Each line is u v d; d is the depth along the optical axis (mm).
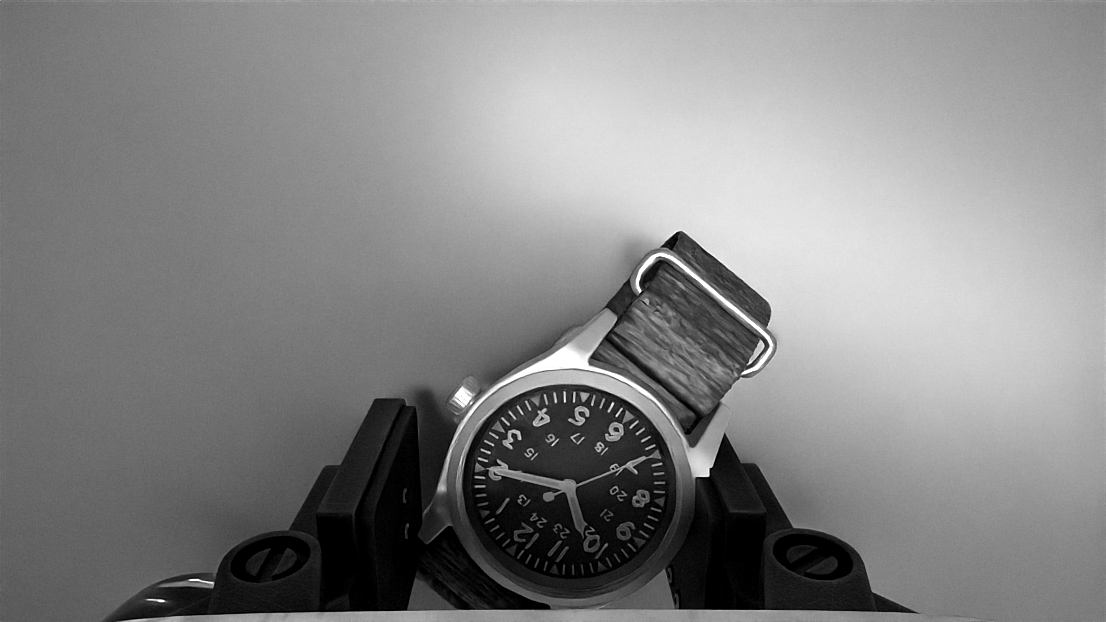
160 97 156
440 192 154
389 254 157
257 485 165
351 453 113
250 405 163
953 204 146
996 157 145
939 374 151
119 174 159
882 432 153
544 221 153
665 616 61
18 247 163
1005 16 141
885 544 156
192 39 154
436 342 158
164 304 162
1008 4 141
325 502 99
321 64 153
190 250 160
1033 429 150
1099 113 142
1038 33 141
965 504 153
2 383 167
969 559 155
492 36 149
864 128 146
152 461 167
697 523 107
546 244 154
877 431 153
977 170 145
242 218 158
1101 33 140
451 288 156
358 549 99
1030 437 151
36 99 159
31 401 167
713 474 106
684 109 148
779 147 148
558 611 61
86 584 172
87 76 157
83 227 161
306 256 158
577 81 149
